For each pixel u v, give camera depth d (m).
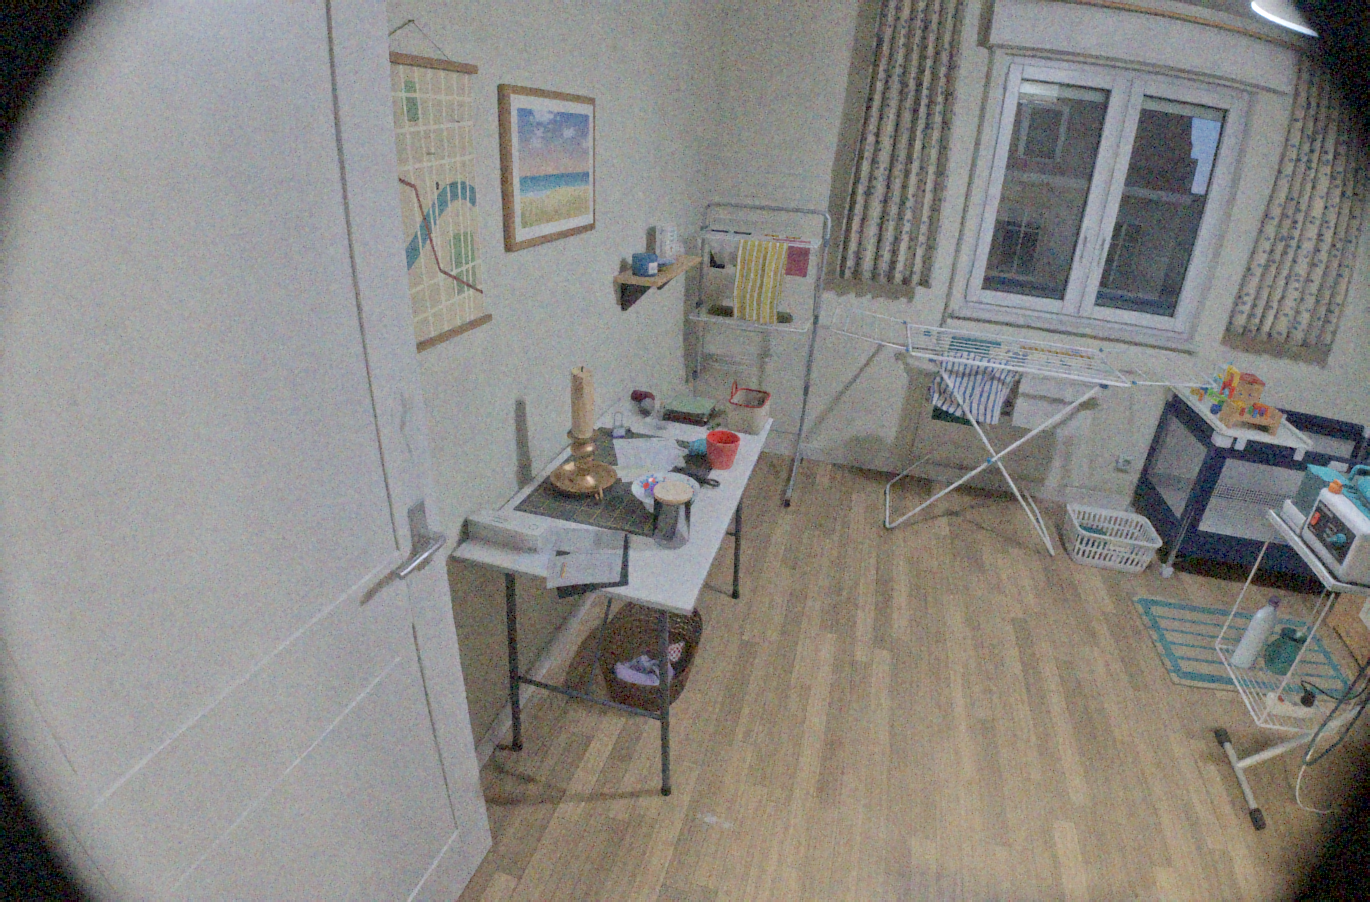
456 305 1.430
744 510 3.313
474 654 1.769
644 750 1.982
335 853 1.061
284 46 0.718
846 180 3.229
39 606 0.560
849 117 3.105
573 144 1.790
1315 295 2.645
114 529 0.636
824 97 3.098
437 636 1.276
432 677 1.281
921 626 2.569
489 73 1.386
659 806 1.810
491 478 1.709
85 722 0.617
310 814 0.991
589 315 2.150
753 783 1.894
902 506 3.434
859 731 2.085
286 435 0.850
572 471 1.916
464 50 1.286
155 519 0.683
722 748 2.004
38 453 0.545
